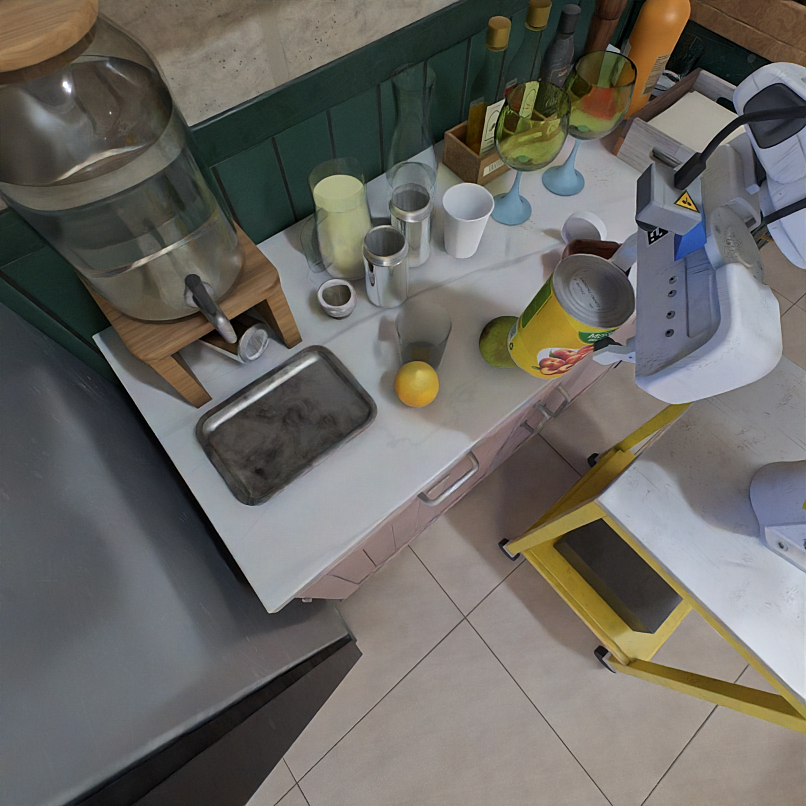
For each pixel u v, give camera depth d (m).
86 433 0.511
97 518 0.401
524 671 1.280
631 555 1.105
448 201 0.700
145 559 0.429
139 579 0.394
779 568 0.662
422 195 0.672
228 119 0.583
